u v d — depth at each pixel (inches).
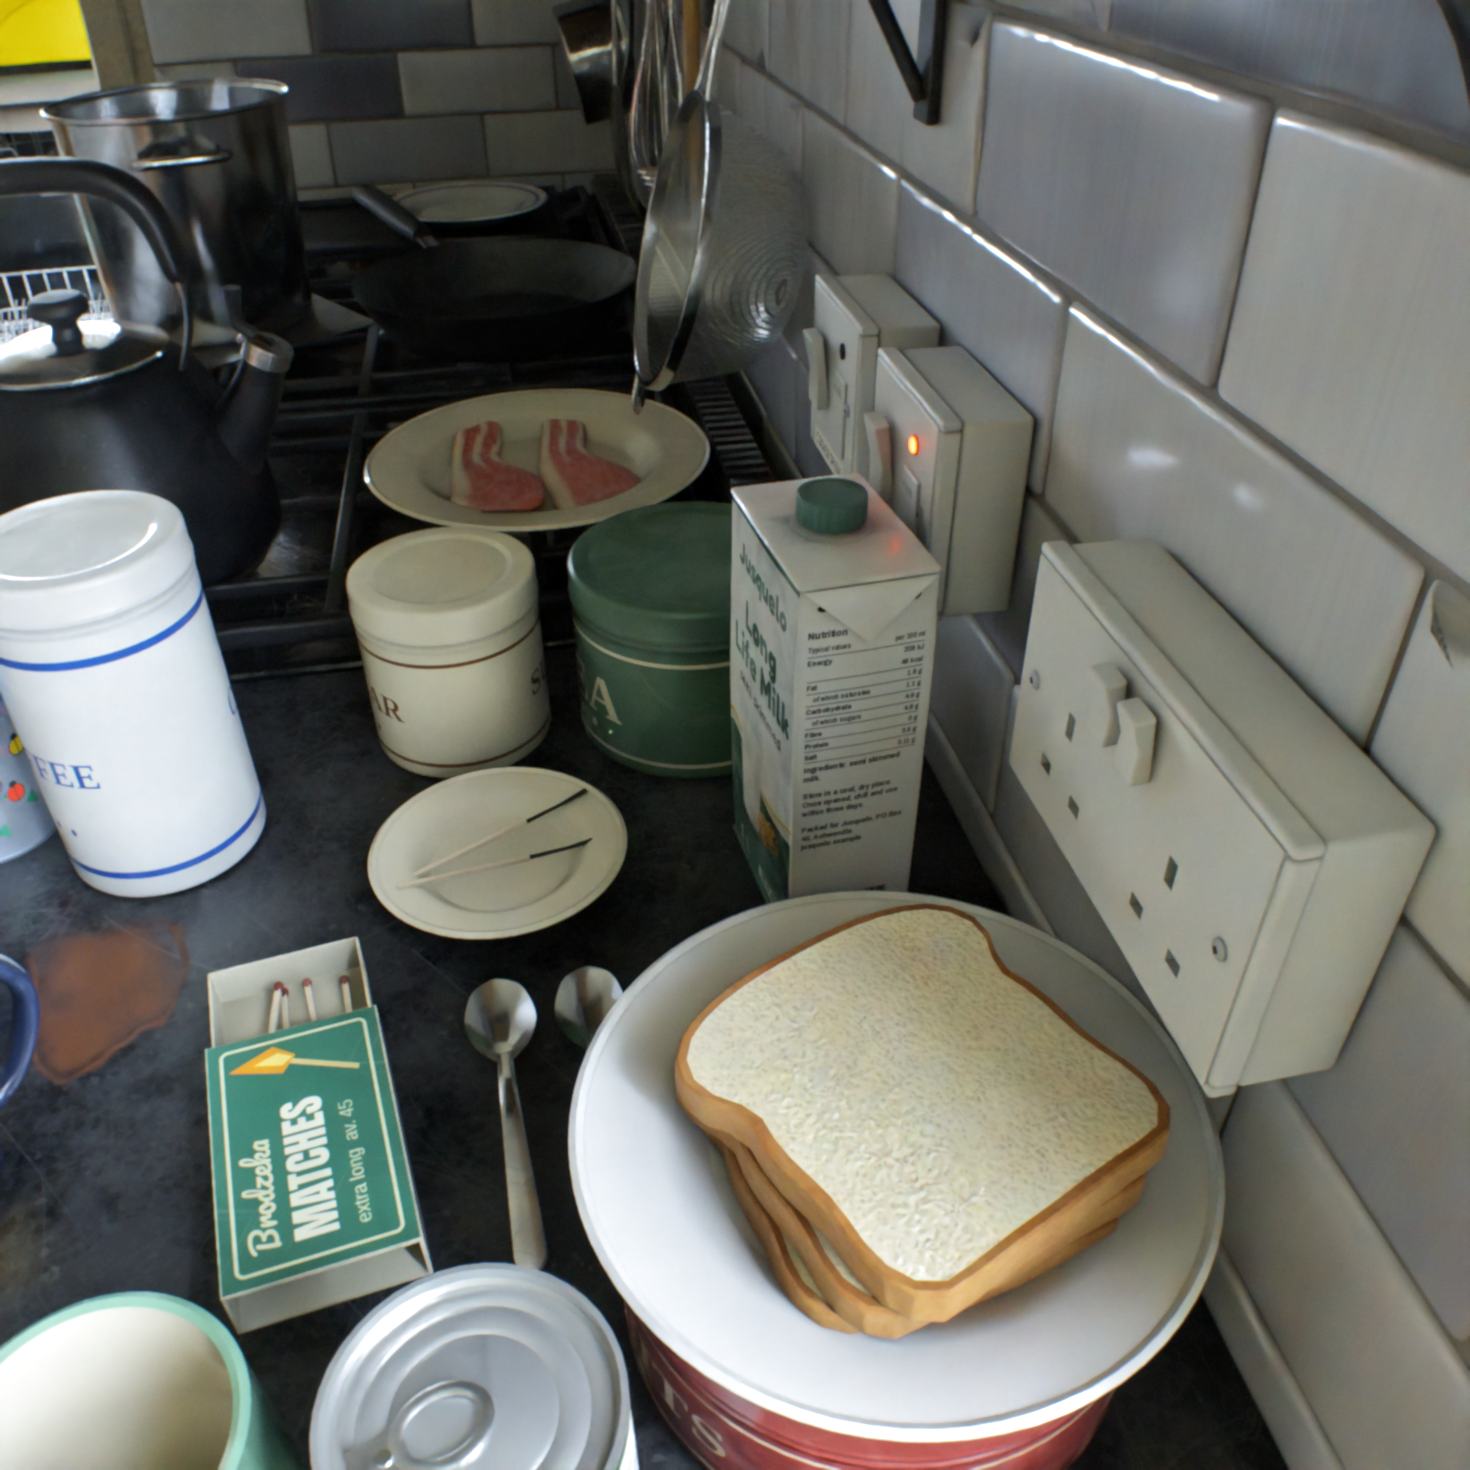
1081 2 15.36
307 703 27.69
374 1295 16.43
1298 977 11.57
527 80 62.61
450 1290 12.14
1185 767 12.12
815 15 27.18
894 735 19.37
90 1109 18.83
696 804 24.78
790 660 18.32
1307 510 12.22
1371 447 11.15
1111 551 14.83
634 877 23.07
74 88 123.29
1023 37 17.11
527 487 33.51
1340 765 11.44
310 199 63.96
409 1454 10.79
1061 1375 11.87
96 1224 17.23
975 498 18.78
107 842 21.74
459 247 47.94
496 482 33.79
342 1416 11.10
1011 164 18.10
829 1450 12.56
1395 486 10.90
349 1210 16.50
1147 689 12.71
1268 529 12.93
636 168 46.71
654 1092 14.73
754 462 33.92
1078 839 14.85
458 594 23.76
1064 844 15.28
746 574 19.96
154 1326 12.65
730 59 36.64
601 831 23.22
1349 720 11.99
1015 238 18.32
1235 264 12.96
